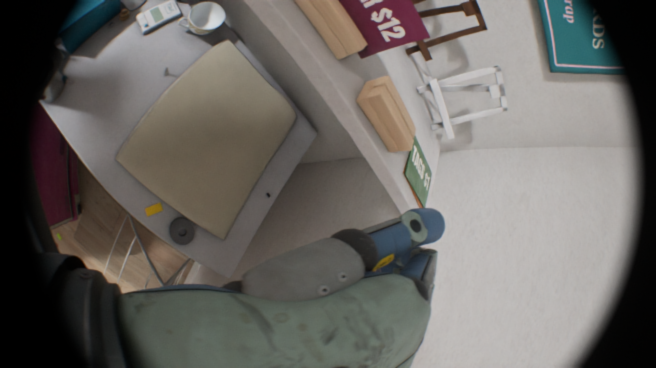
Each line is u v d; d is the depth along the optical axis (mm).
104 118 223
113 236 604
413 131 206
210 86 409
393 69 239
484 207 371
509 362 143
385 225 74
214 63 400
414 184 261
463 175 451
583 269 133
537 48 187
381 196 567
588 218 166
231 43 426
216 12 360
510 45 226
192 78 374
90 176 508
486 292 266
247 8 388
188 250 380
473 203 394
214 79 410
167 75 332
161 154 336
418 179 273
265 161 527
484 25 196
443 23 274
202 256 403
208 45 396
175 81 346
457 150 506
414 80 294
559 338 100
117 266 590
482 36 250
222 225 435
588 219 166
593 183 179
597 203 156
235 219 469
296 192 819
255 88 488
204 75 392
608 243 104
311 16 132
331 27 136
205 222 401
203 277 821
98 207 545
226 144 450
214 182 424
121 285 580
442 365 219
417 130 285
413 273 64
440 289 327
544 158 315
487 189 389
